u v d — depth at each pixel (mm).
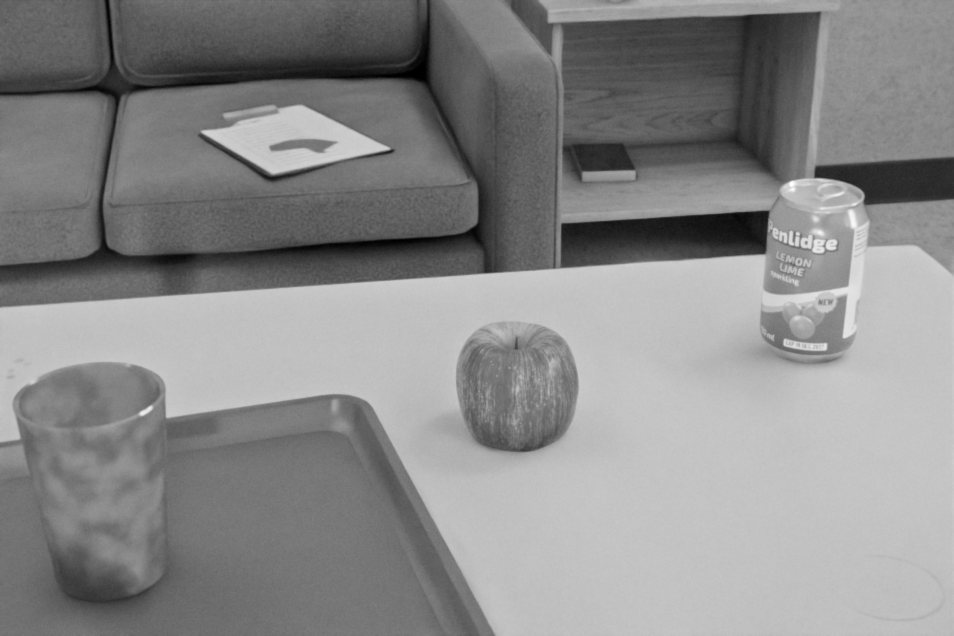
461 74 2453
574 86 3144
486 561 795
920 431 924
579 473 878
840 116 3297
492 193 2343
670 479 872
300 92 2685
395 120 2530
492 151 2314
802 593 769
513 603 761
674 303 1101
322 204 2270
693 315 1081
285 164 2311
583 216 2848
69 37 2652
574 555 800
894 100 3303
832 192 993
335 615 745
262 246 2293
